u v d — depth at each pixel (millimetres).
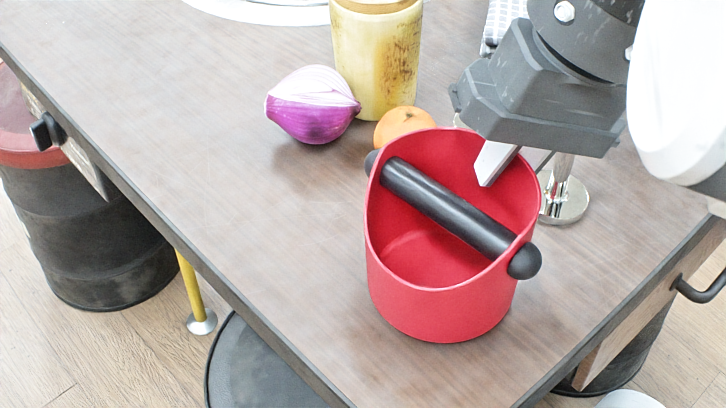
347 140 710
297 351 576
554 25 420
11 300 1500
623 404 1147
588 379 677
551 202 651
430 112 733
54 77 783
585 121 484
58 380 1389
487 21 728
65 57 805
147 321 1469
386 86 691
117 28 834
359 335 583
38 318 1474
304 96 686
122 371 1402
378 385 558
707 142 152
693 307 1477
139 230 1369
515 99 462
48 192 1217
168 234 665
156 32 825
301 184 676
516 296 603
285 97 672
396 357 571
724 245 1576
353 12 632
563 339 579
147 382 1388
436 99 745
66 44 821
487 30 718
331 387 558
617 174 685
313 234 642
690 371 1389
